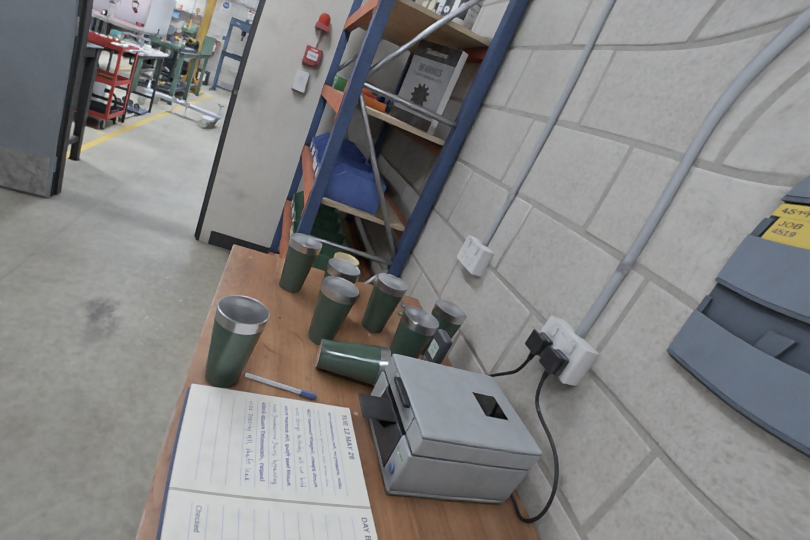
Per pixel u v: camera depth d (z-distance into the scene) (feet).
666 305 2.131
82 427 4.384
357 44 8.140
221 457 1.994
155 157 13.247
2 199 7.599
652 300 2.221
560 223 3.099
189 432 2.046
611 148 2.816
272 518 1.820
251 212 9.271
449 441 2.133
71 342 5.371
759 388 1.591
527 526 2.407
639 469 1.996
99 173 10.477
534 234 3.331
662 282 2.199
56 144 7.943
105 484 3.948
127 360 5.531
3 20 6.876
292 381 2.754
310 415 2.465
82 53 7.617
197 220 10.293
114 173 10.852
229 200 9.089
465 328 3.849
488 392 2.686
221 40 33.582
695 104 2.248
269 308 3.427
